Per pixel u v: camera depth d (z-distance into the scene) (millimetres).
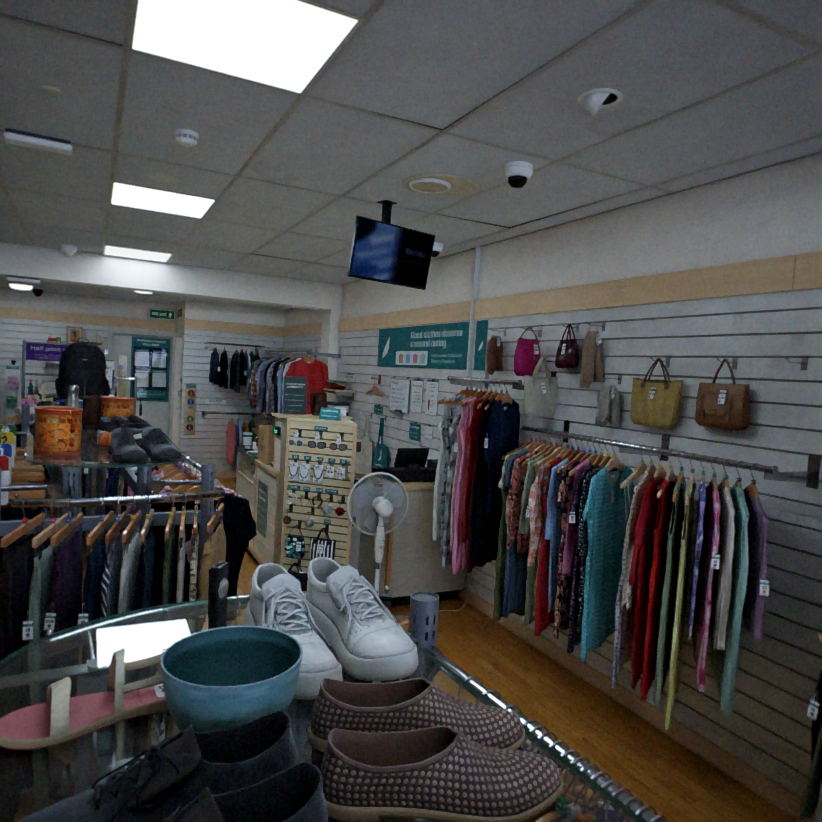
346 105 2424
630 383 3467
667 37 1824
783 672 2668
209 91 2378
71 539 2179
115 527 2151
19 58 2212
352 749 681
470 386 4660
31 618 1962
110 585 2096
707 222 3079
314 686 839
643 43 1863
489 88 2225
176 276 6708
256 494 5417
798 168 2687
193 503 2768
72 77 2336
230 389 9439
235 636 824
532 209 3746
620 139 2596
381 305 6531
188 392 9131
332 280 7221
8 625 1983
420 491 4672
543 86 2173
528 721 963
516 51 1962
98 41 2047
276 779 576
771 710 2710
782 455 2697
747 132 2446
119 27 1966
